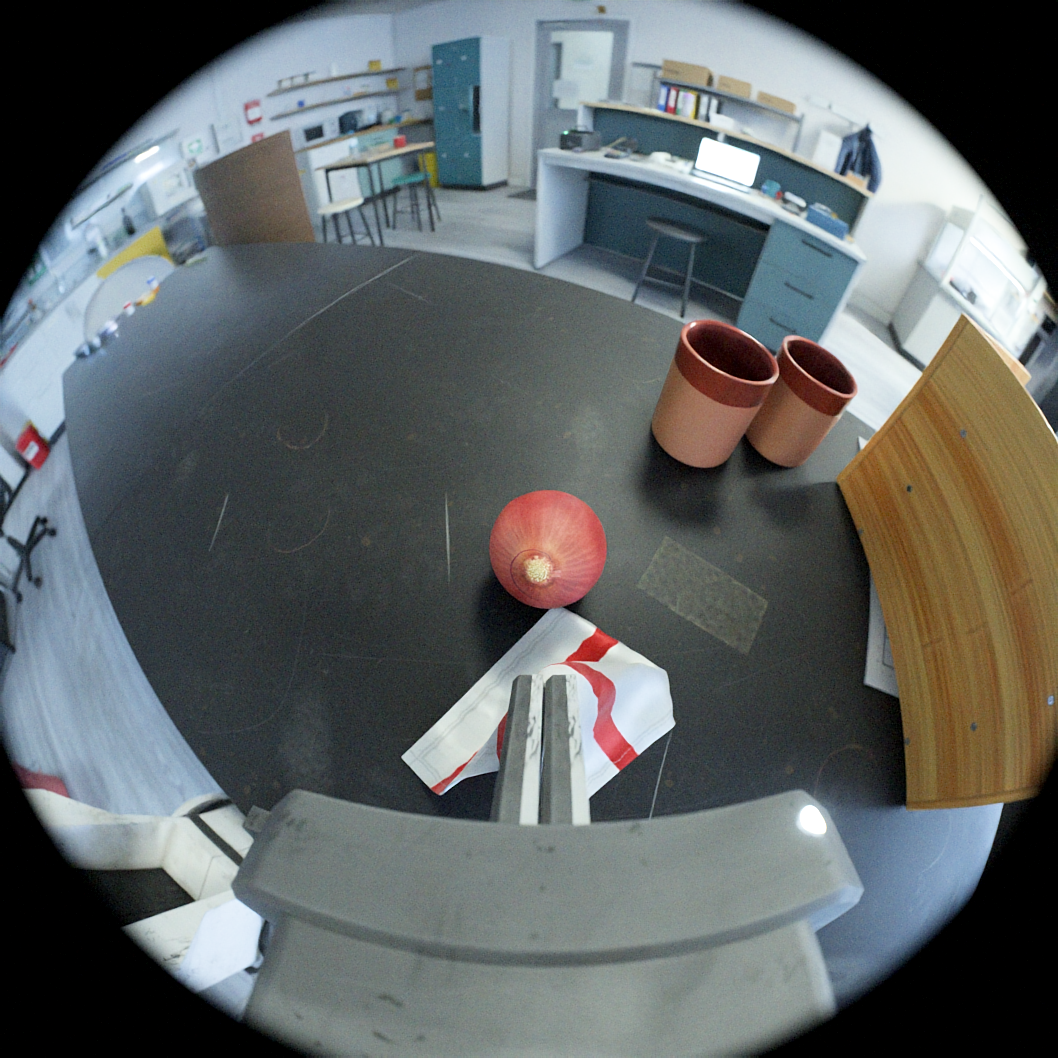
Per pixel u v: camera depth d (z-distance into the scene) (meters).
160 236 1.428
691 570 0.277
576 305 0.450
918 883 0.124
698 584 0.272
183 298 0.571
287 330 0.433
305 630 0.246
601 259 2.104
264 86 1.300
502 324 0.422
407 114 2.549
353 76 1.839
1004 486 0.127
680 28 1.070
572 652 0.244
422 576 0.270
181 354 0.435
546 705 0.101
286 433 0.336
